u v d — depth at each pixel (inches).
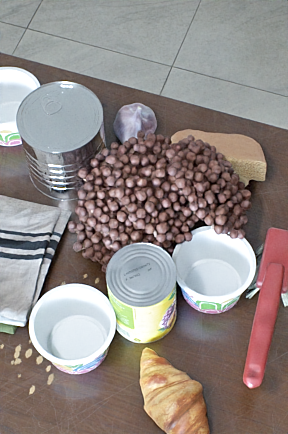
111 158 37.03
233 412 37.29
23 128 39.94
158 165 37.83
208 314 39.60
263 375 35.33
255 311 39.60
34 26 88.37
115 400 37.71
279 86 83.64
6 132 43.24
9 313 38.73
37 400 37.82
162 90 83.79
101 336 39.08
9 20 88.88
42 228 41.32
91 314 39.38
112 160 37.05
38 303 37.50
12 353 38.93
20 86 44.86
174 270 36.38
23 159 44.14
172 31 87.51
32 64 47.23
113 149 39.19
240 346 38.78
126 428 37.08
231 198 38.93
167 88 83.89
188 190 37.12
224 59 85.50
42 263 40.36
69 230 41.74
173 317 38.70
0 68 44.11
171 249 38.77
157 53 86.13
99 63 85.71
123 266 36.54
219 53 85.89
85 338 39.05
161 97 45.85
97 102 40.53
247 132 44.57
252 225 41.84
